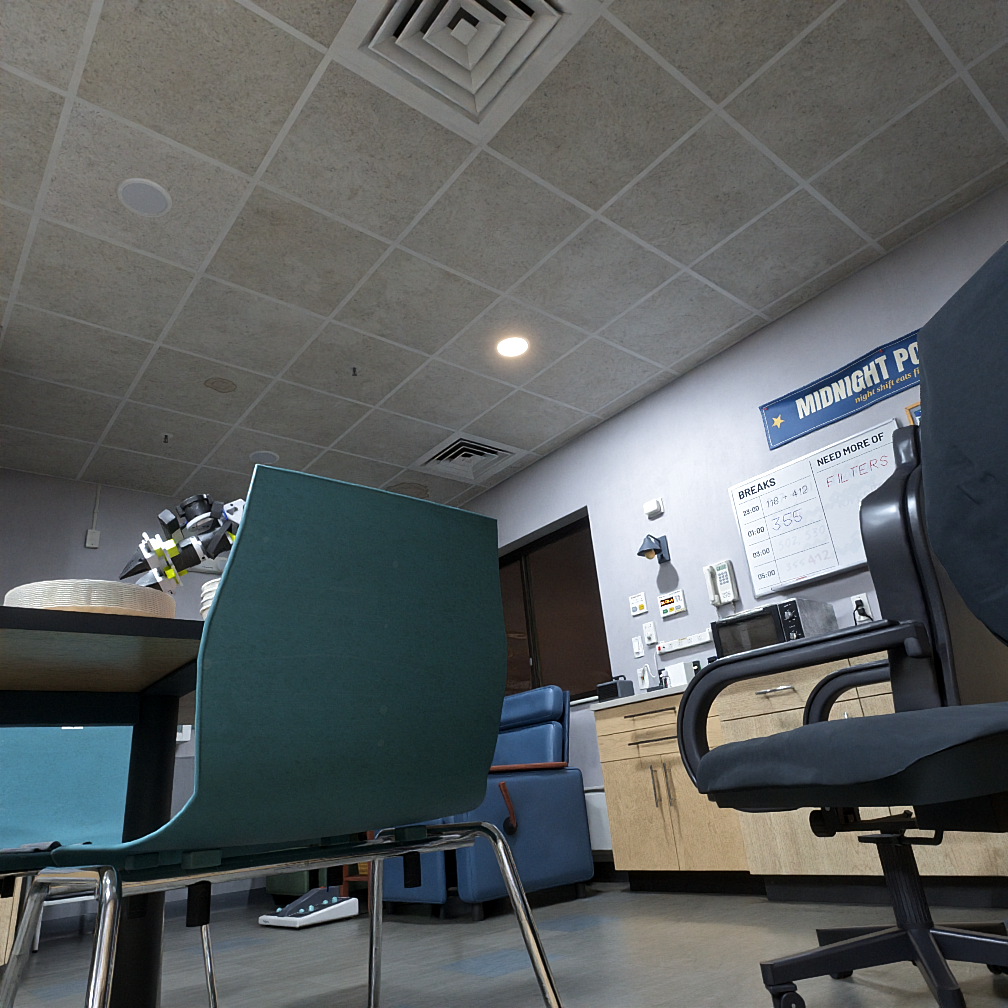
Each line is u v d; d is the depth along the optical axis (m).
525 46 2.349
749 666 1.583
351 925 3.373
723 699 3.151
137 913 0.845
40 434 4.254
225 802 0.686
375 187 2.808
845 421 3.467
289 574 0.745
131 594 1.030
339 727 0.756
